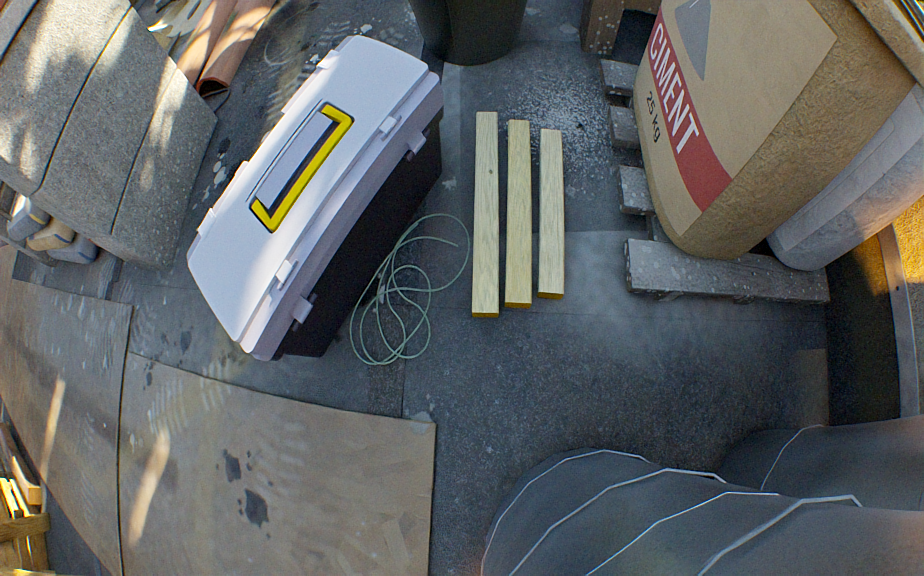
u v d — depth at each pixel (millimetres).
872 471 144
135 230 478
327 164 382
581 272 528
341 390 507
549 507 273
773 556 71
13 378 579
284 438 482
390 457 468
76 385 535
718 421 446
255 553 431
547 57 652
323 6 782
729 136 276
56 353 572
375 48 429
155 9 1129
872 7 71
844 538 51
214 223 380
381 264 550
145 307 581
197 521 445
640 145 535
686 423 453
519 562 219
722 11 234
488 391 493
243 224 370
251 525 445
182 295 577
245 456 477
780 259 429
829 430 258
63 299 624
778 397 440
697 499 154
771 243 435
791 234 384
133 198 464
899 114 137
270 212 399
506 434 475
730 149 281
